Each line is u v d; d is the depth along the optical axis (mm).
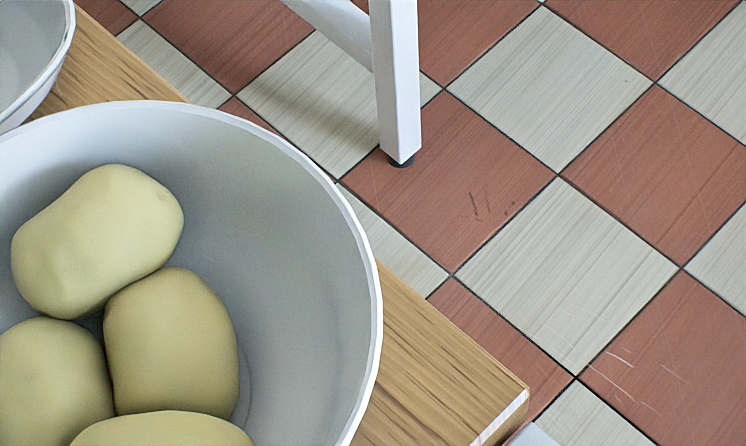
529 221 1693
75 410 568
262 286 629
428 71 1824
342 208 574
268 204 618
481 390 632
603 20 1857
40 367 574
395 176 1737
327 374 594
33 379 570
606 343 1599
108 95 732
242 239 635
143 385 571
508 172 1733
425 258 1672
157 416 554
